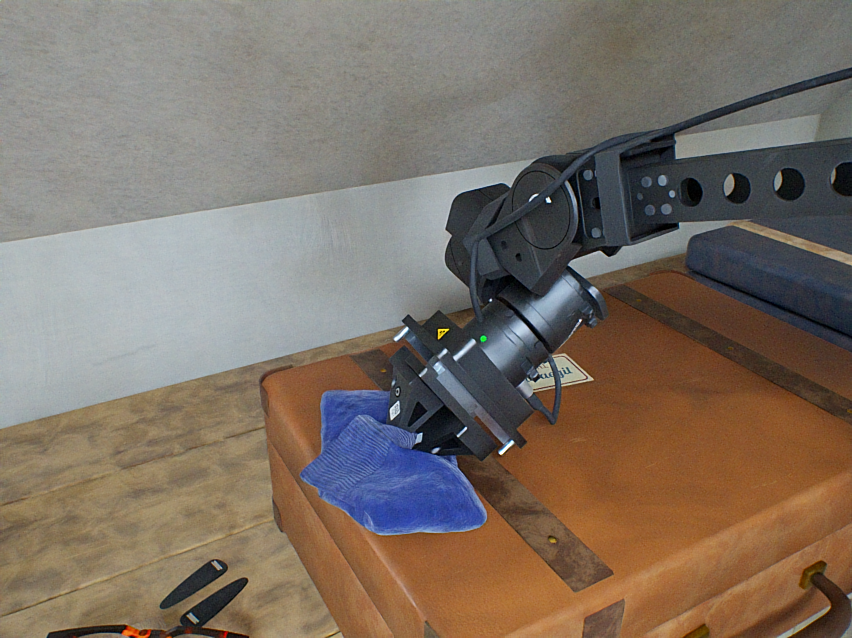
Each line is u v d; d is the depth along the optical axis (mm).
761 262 904
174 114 698
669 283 837
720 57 1021
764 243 953
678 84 1047
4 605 618
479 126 939
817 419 598
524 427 586
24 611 613
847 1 1014
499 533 481
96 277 839
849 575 609
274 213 917
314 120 792
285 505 662
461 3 711
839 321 833
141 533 695
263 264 936
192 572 651
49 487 753
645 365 673
